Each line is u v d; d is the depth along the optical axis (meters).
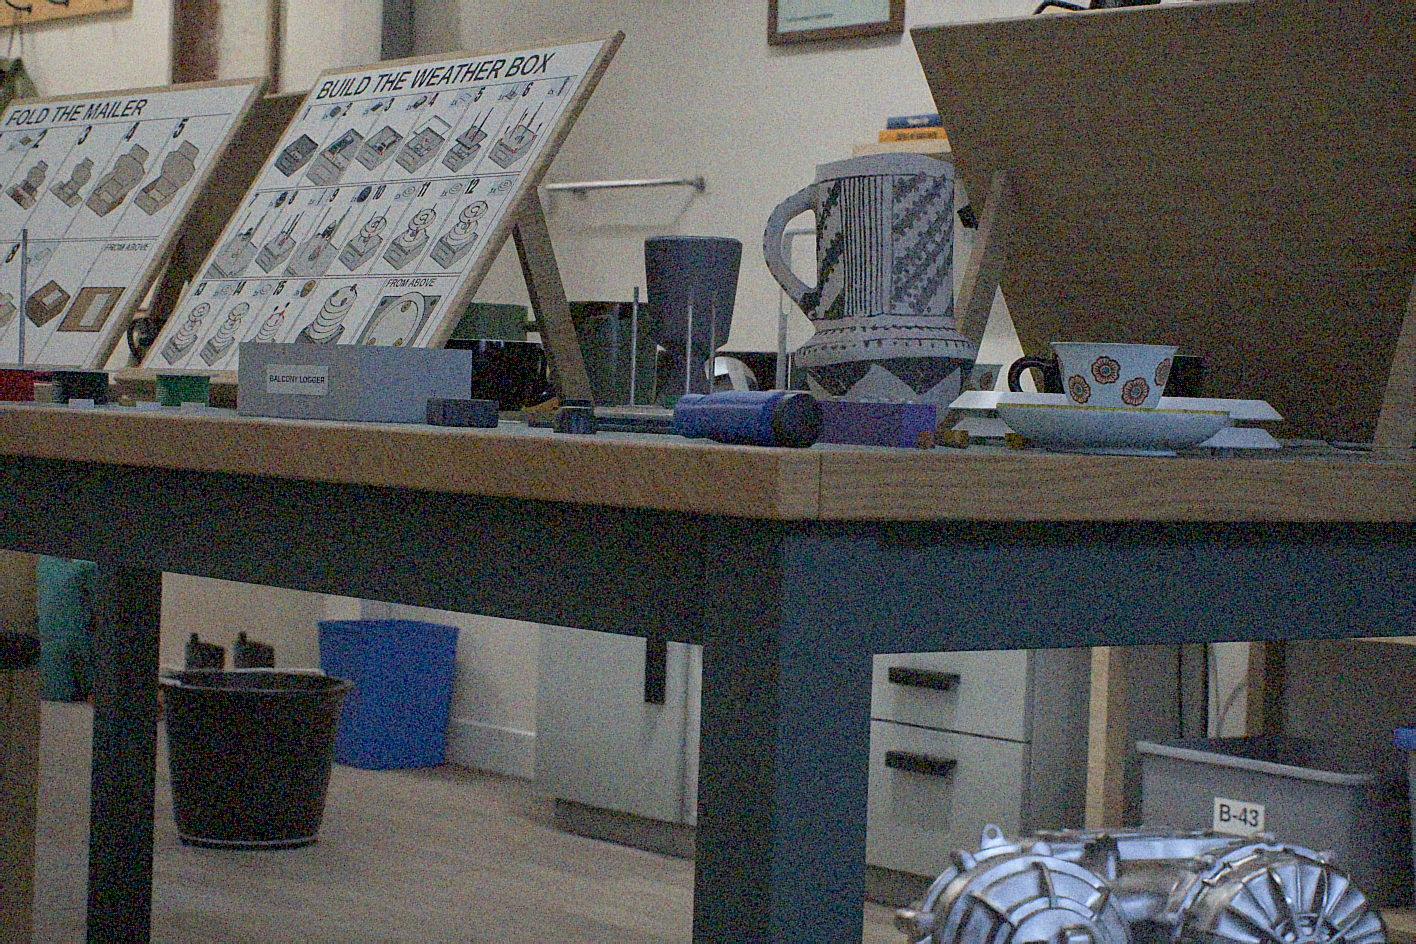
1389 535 1.724
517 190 2.147
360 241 2.283
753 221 5.438
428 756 6.059
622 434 1.689
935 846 4.485
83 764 5.919
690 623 1.499
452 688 6.161
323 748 4.954
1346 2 1.837
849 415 1.620
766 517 1.380
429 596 1.678
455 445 1.573
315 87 2.521
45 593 7.083
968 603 1.517
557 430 1.645
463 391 1.895
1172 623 1.613
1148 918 3.478
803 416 1.444
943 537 1.504
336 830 5.167
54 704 6.968
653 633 1.521
